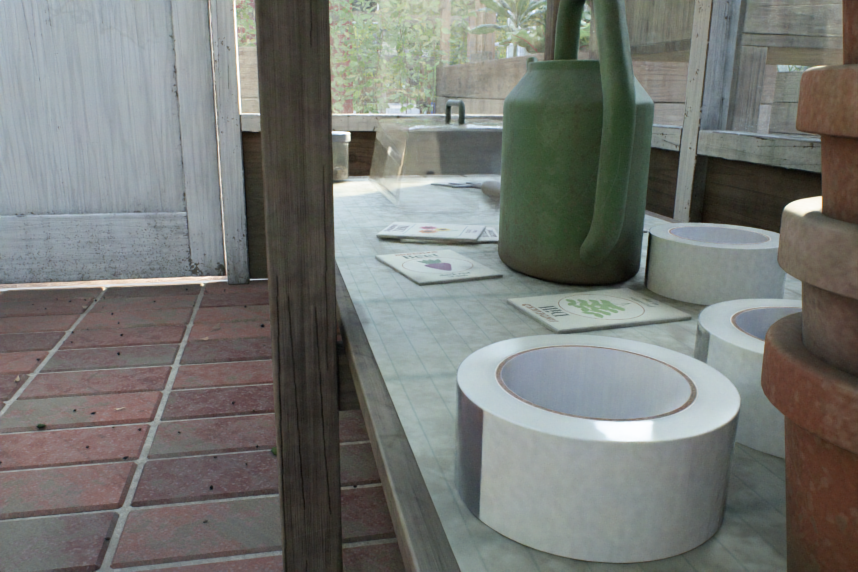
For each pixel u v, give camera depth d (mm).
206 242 1522
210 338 1206
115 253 1490
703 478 257
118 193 1472
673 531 257
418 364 442
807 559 218
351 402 522
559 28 704
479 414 271
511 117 651
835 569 207
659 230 625
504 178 681
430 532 275
